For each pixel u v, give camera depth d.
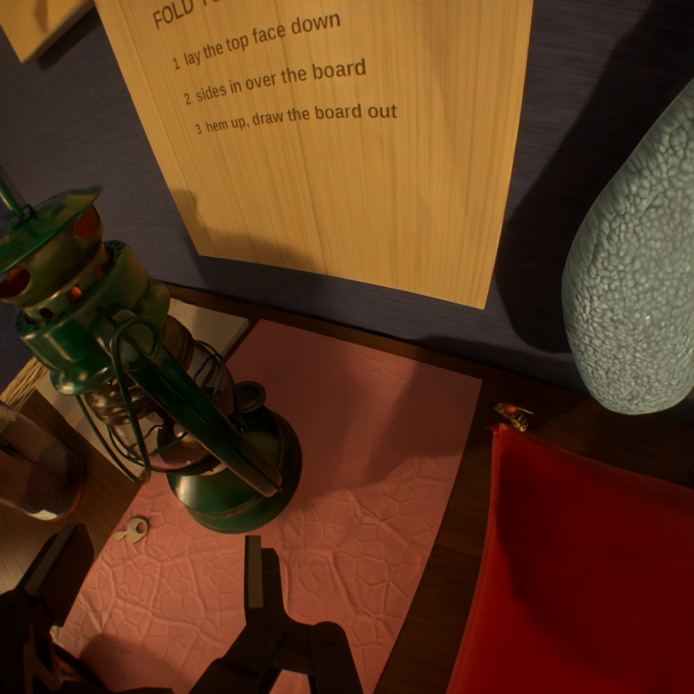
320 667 0.071
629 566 0.096
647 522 0.107
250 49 0.108
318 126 0.132
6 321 0.500
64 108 0.243
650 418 0.241
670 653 0.067
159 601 0.189
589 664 0.079
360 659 0.164
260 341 0.342
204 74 0.123
